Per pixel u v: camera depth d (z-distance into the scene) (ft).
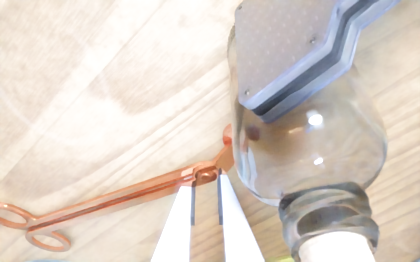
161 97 0.560
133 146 0.632
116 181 0.695
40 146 0.636
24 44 0.505
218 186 0.630
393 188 0.691
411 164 0.646
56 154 0.649
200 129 0.602
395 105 0.561
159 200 0.731
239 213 0.564
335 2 0.281
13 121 0.599
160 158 0.650
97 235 0.820
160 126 0.600
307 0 0.315
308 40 0.282
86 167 0.670
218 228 0.792
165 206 0.743
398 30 0.479
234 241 0.512
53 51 0.511
